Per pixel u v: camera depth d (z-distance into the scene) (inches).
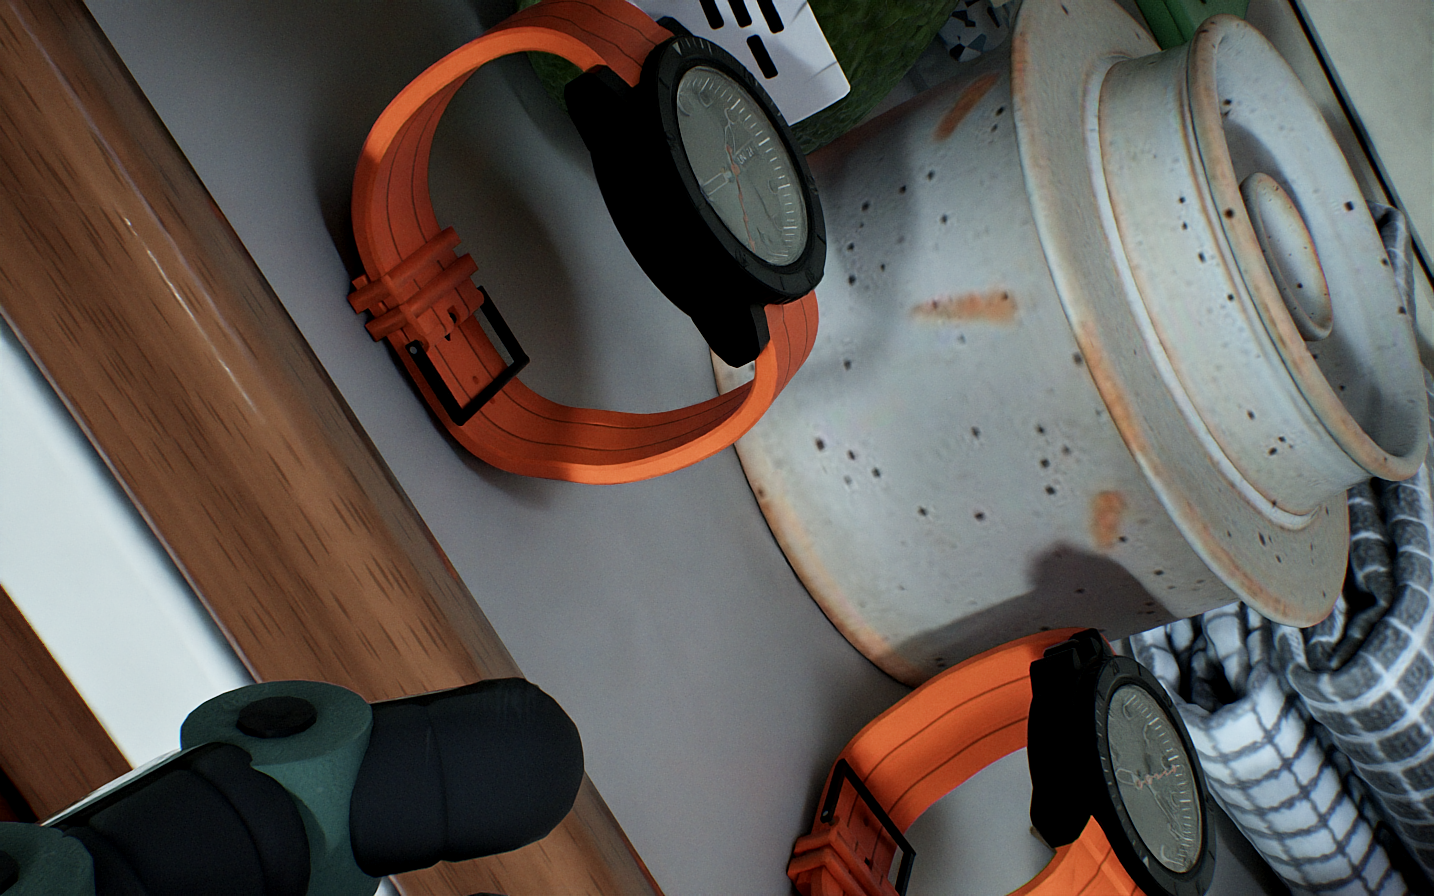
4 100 10.58
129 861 5.37
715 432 13.24
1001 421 15.95
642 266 12.48
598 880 11.71
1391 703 20.21
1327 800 21.42
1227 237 15.50
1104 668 14.66
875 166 16.95
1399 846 22.47
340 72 14.47
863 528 16.69
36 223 10.83
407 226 13.89
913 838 17.14
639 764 14.50
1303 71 27.83
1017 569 16.54
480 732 5.99
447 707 6.03
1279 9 27.60
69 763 13.65
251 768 5.70
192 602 11.72
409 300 13.60
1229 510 16.04
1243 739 20.72
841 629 17.25
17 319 11.14
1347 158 28.13
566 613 14.42
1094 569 16.44
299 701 5.98
